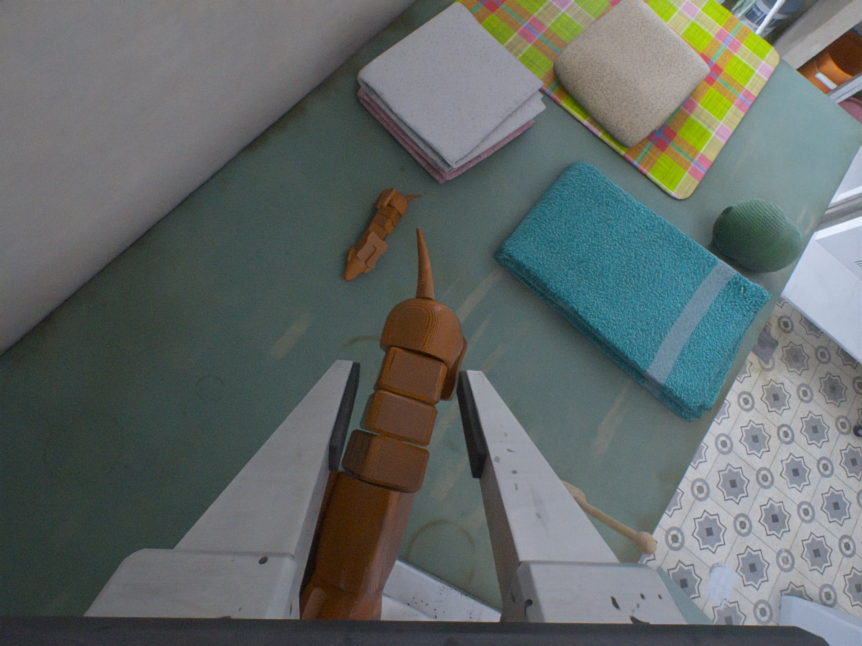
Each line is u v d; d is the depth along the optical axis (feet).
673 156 1.342
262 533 0.170
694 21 1.490
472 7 1.334
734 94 1.446
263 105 1.073
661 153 1.337
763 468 4.388
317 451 0.222
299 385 1.008
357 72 1.221
